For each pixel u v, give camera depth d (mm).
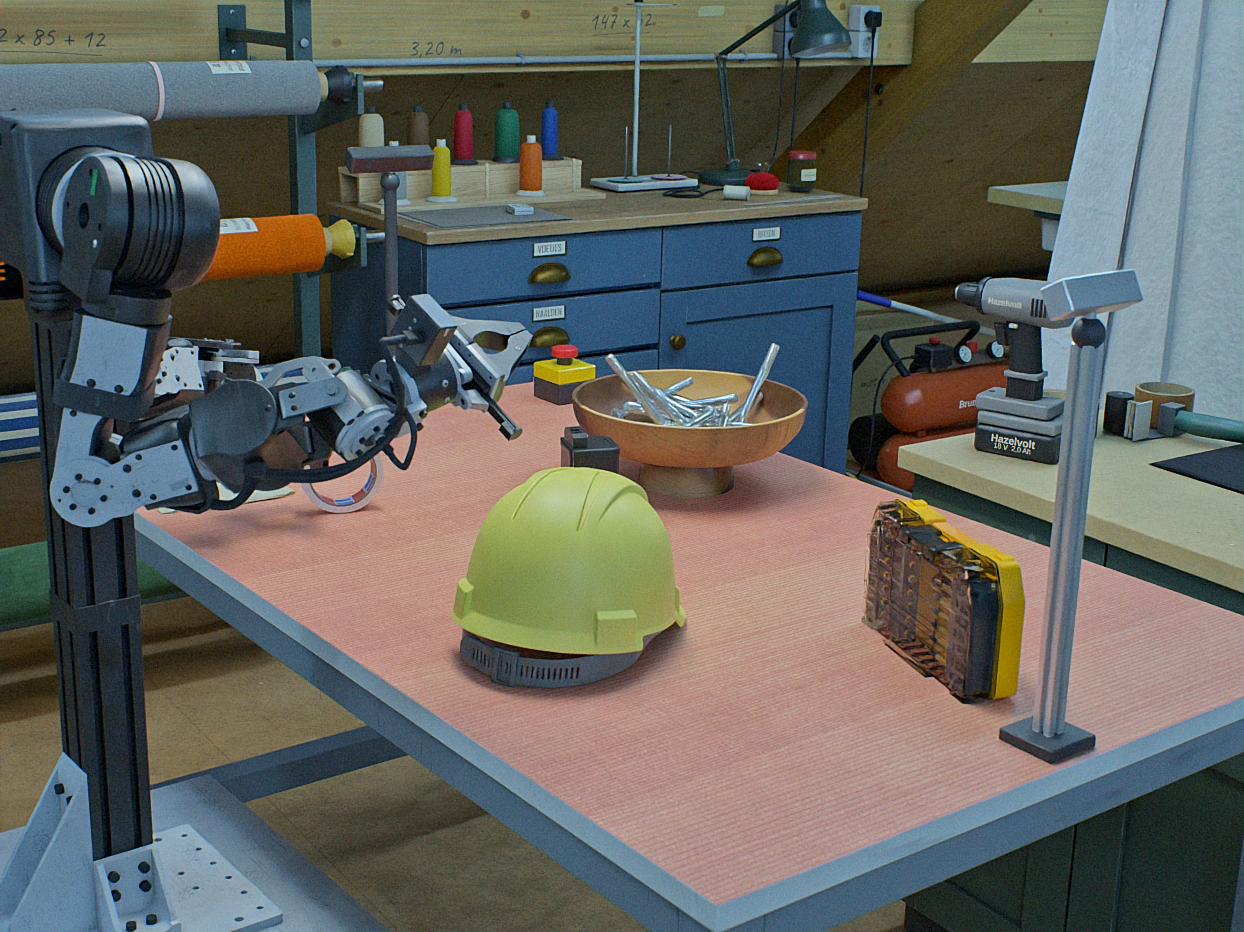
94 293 1336
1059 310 1371
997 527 2236
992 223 6847
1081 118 6044
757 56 4332
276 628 1811
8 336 4901
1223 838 2013
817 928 1333
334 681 1718
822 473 2283
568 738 1498
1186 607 1839
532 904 2607
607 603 1591
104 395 1375
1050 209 4474
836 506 2147
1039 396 2302
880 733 1522
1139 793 1567
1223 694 1622
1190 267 2849
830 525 2075
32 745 3078
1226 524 2049
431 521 2053
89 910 1632
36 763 3012
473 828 2827
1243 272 2796
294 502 2110
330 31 3702
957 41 4504
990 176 6311
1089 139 3024
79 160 1392
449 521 2055
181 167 1361
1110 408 2415
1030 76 5528
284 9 3632
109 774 1611
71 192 1363
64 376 1373
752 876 1281
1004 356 4666
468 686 1598
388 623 1741
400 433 1438
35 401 2927
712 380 2328
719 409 2258
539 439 2408
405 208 3604
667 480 2168
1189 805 2048
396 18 3780
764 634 1738
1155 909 2115
